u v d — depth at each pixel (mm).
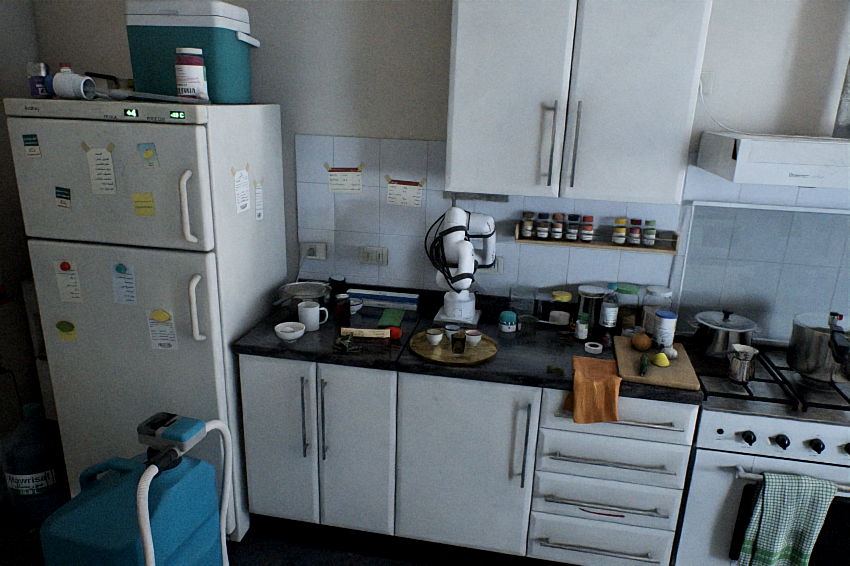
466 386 2066
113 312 2138
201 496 1895
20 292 2661
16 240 2617
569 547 2135
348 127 2495
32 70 1998
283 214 2570
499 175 2085
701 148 2229
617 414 1928
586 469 2074
